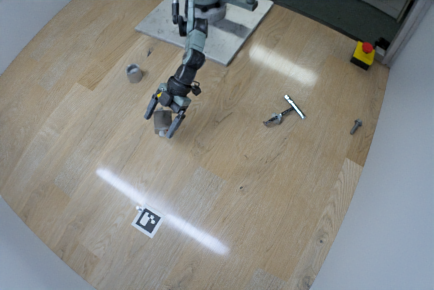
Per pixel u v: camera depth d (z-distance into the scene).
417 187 0.366
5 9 0.767
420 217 0.316
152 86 0.844
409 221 0.343
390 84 0.784
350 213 0.648
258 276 0.637
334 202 0.697
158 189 0.725
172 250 0.667
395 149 0.538
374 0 2.026
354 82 0.836
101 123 0.803
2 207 0.646
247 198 0.710
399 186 0.439
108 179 0.738
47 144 0.784
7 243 0.474
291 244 0.662
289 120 0.788
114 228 0.689
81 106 0.829
